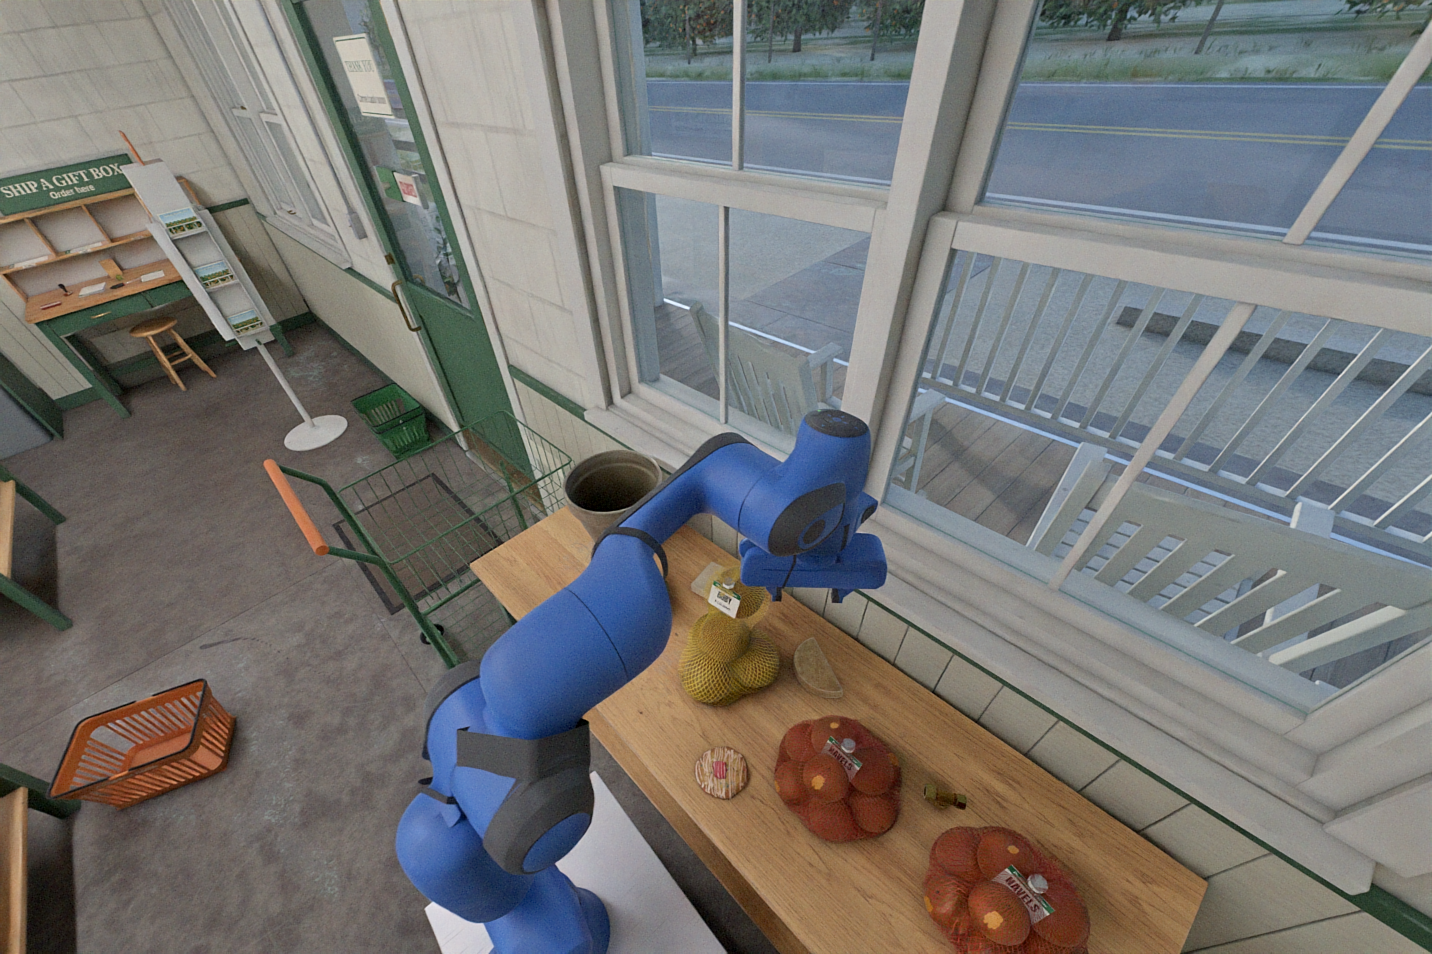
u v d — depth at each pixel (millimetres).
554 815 448
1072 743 963
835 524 607
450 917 998
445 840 497
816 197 869
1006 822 915
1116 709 861
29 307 3614
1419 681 626
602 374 1556
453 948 965
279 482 1464
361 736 2004
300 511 1366
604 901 991
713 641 1035
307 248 3618
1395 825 656
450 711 515
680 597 1322
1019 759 983
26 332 3862
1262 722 776
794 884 884
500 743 461
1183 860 917
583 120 1129
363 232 2509
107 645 2447
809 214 888
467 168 1514
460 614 2366
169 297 3835
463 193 1608
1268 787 757
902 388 927
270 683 2212
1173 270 600
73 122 3553
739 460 609
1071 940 711
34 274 3756
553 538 1513
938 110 650
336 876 1679
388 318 2987
